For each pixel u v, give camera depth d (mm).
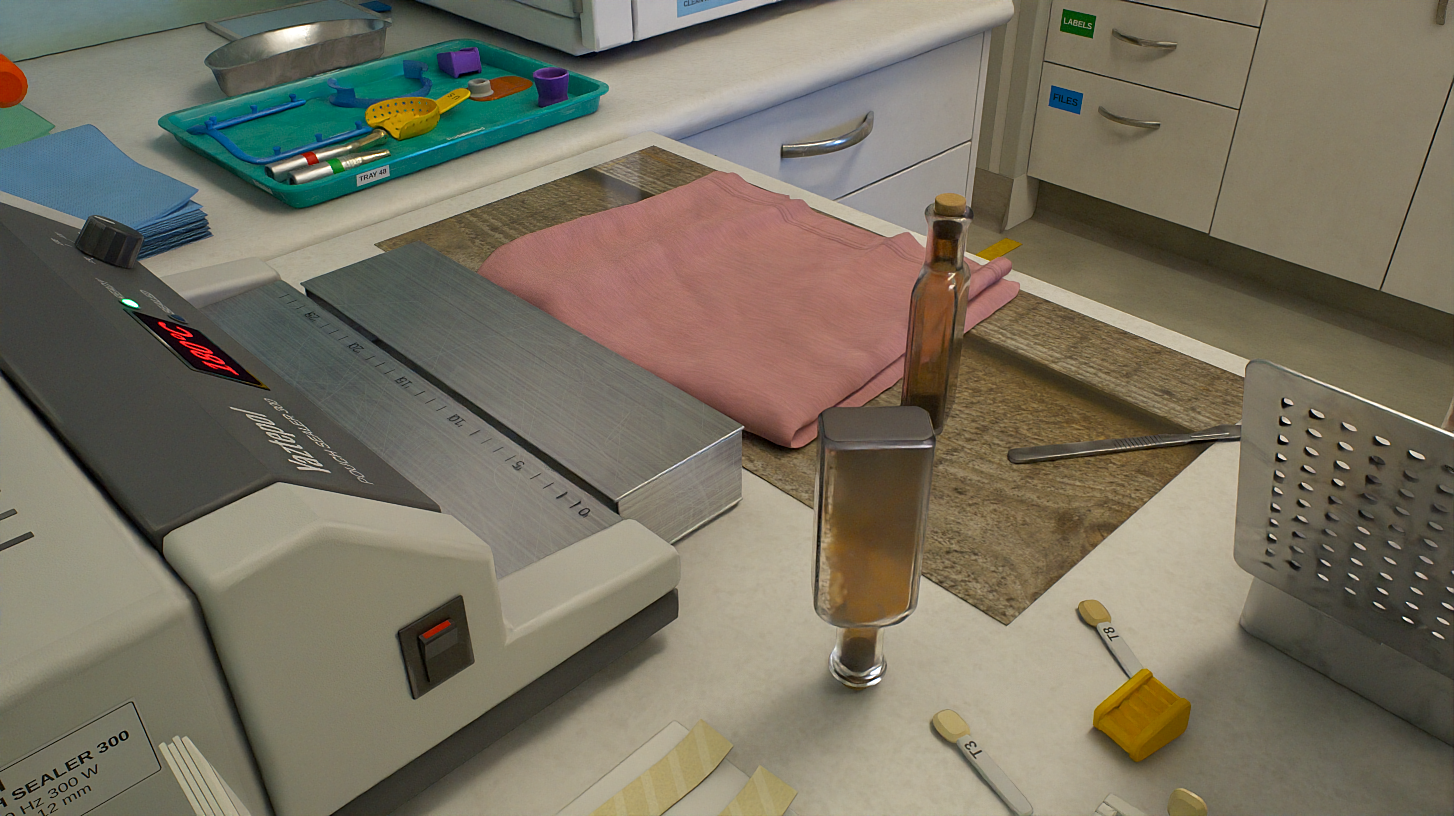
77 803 329
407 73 1172
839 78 1240
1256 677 497
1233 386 685
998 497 599
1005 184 2850
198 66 1211
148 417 402
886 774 456
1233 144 2453
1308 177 2368
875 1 1402
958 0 1403
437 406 589
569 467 545
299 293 691
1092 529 577
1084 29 2593
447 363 624
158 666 330
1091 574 551
